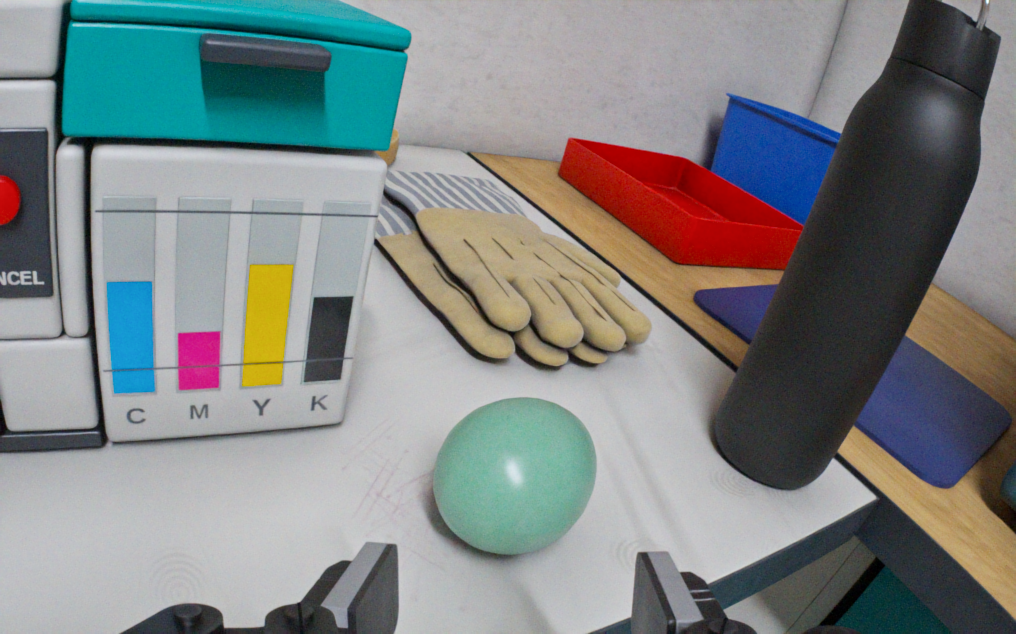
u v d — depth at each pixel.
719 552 0.271
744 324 0.502
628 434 0.338
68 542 0.189
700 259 0.606
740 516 0.296
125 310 0.207
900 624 0.360
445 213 0.472
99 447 0.233
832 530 0.309
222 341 0.233
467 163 0.728
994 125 0.750
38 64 0.155
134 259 0.200
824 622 0.446
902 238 0.251
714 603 0.115
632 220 0.652
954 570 0.291
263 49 0.175
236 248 0.217
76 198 0.181
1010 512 0.344
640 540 0.268
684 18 0.825
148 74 0.174
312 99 0.204
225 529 0.219
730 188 0.778
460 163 0.721
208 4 0.174
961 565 0.288
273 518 0.231
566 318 0.371
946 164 0.233
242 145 0.208
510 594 0.227
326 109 0.208
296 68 0.183
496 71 0.745
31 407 0.206
